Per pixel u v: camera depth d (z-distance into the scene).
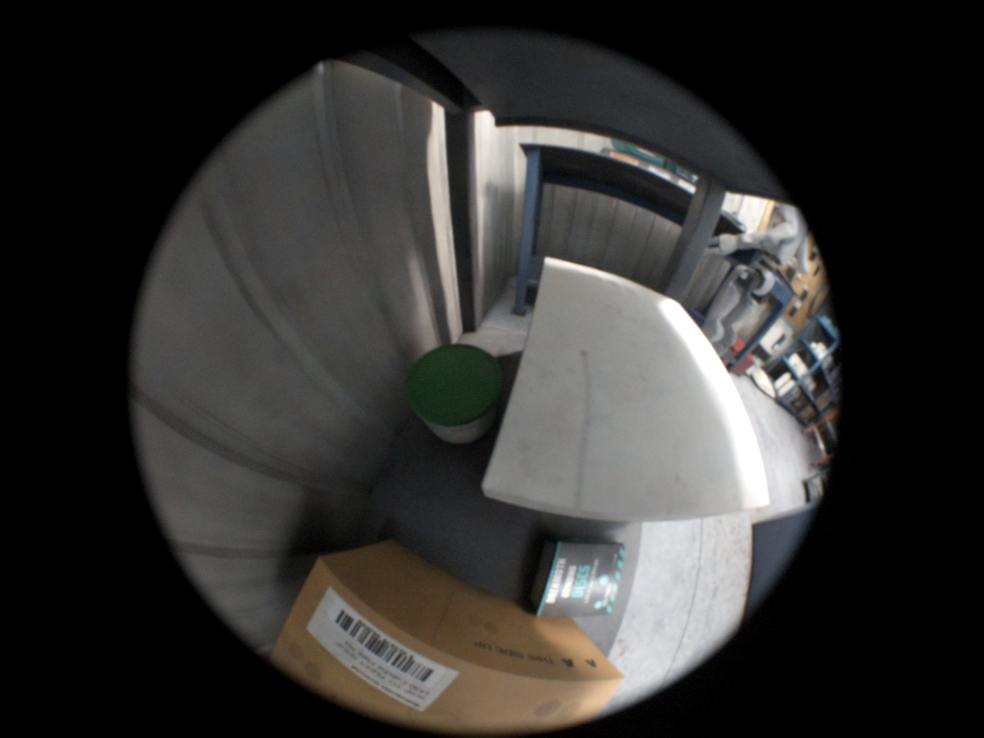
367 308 0.258
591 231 0.921
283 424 0.148
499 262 0.984
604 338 0.143
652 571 0.234
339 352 0.227
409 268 0.322
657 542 0.292
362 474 0.317
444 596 0.129
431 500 0.276
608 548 0.166
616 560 0.151
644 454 0.079
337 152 0.076
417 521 0.251
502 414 0.384
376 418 0.353
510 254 1.224
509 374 0.451
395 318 0.335
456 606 0.116
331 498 0.229
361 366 0.280
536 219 0.933
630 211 0.683
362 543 0.211
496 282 1.040
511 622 0.104
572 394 0.107
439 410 0.254
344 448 0.264
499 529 0.246
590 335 0.144
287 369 0.148
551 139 0.489
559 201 0.835
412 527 0.243
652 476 0.070
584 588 0.133
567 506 0.068
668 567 0.220
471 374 0.294
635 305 0.194
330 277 0.173
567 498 0.071
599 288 0.216
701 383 0.109
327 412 0.222
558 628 0.093
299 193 0.075
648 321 0.170
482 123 0.248
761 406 0.484
